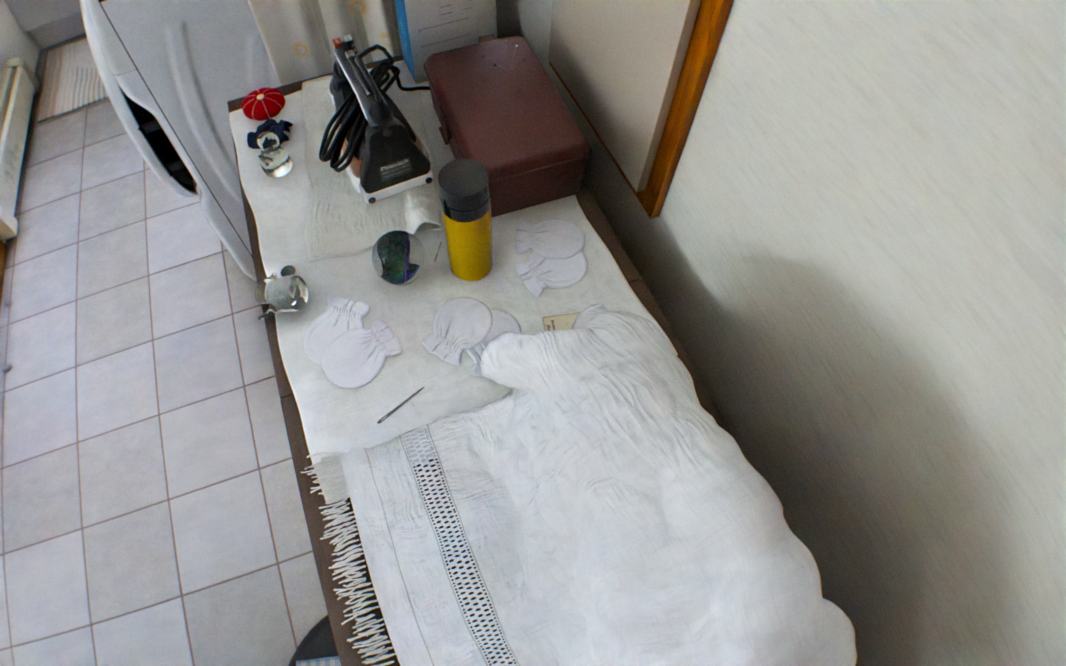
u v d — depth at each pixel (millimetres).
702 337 915
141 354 1594
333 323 780
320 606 1288
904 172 467
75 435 1473
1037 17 307
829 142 539
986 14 345
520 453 639
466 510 661
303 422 717
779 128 599
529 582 619
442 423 707
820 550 770
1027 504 433
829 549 748
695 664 396
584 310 572
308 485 681
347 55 810
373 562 635
